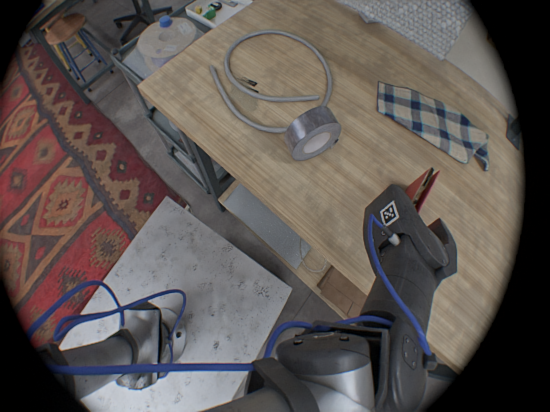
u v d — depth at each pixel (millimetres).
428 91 562
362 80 572
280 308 469
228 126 519
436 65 603
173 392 407
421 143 499
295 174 471
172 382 414
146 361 321
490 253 399
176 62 603
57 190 1439
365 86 564
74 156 1535
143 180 1461
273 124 520
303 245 1085
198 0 900
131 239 1314
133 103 1721
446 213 435
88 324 452
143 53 715
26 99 1789
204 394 407
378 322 191
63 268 1242
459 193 451
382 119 524
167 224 539
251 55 609
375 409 128
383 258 282
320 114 401
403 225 276
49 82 1849
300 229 427
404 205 284
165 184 1450
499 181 460
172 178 1472
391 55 613
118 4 2304
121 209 1384
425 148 494
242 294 480
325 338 147
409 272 231
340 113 531
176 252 514
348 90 559
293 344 147
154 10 2023
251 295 479
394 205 297
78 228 1340
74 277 1224
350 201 448
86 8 2326
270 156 488
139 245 520
